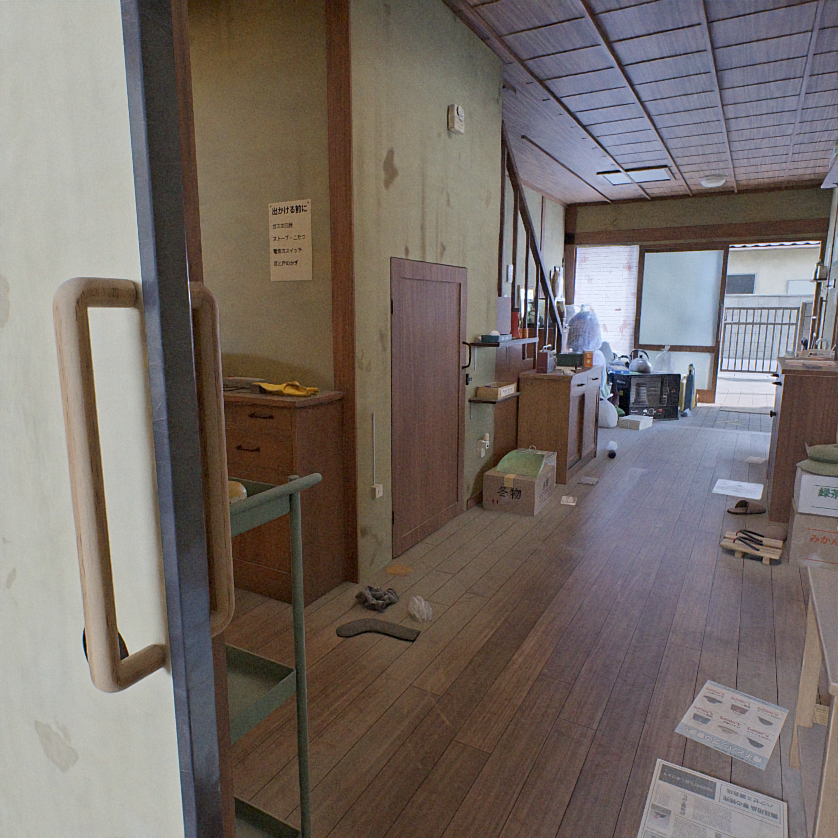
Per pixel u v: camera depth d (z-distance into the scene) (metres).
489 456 3.581
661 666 1.882
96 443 0.437
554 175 5.992
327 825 1.300
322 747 1.531
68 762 0.621
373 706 1.690
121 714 0.559
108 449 0.506
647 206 7.191
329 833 1.280
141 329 0.463
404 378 2.632
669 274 7.216
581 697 1.731
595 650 1.970
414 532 2.825
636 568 2.597
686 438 5.236
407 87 2.437
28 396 0.553
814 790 1.245
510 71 3.384
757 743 1.546
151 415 0.473
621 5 2.649
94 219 0.469
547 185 6.472
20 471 0.579
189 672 0.500
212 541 0.552
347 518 2.416
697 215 6.952
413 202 2.558
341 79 2.123
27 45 0.476
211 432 0.534
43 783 0.655
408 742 1.549
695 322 7.160
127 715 0.555
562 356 4.317
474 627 2.112
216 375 0.529
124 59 0.422
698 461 4.439
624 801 1.364
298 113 2.246
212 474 0.540
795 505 2.687
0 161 0.517
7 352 0.558
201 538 0.499
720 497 3.585
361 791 1.392
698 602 2.295
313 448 2.208
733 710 1.673
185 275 0.462
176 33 0.513
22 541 0.598
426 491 2.913
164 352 0.451
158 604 0.506
